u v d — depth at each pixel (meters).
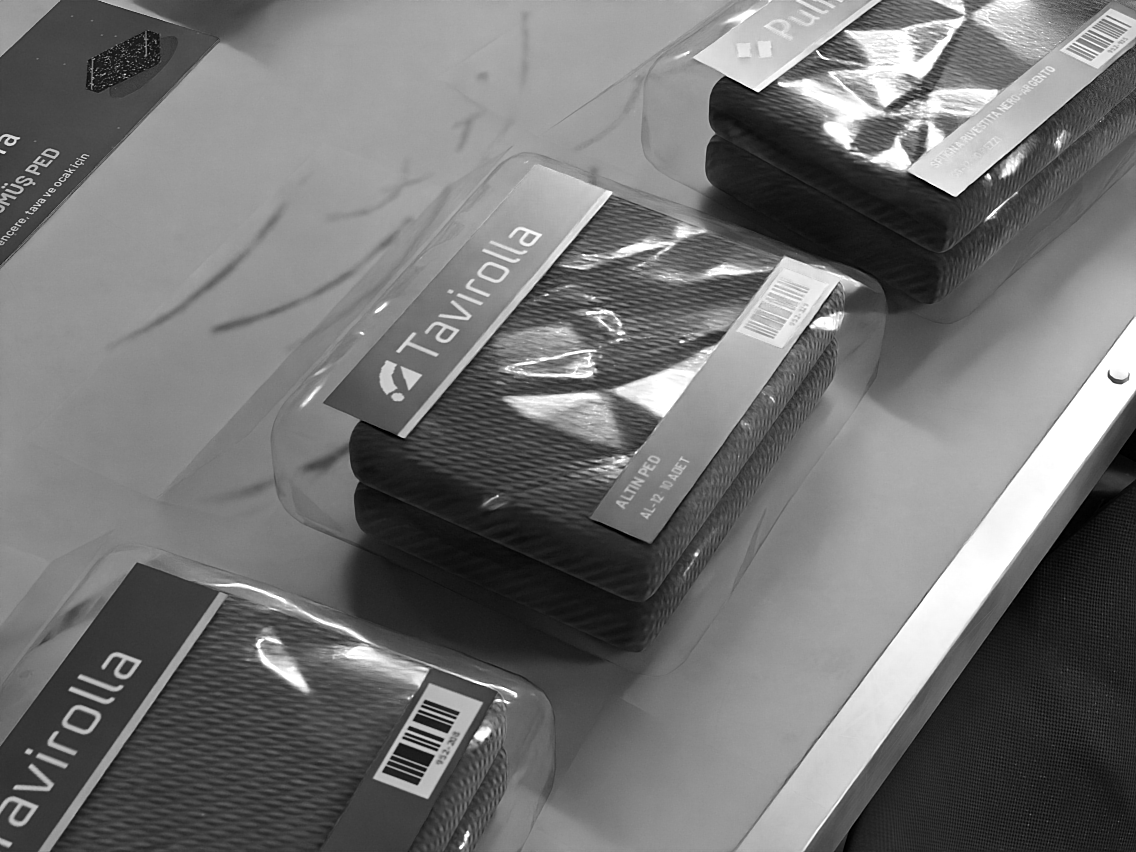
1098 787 0.662
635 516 0.558
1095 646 0.662
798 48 0.687
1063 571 0.662
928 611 0.593
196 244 0.692
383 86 0.745
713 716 0.570
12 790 0.502
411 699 0.519
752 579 0.601
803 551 0.608
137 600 0.539
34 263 0.685
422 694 0.520
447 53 0.757
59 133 0.726
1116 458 1.368
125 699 0.519
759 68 0.681
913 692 0.575
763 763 0.561
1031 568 0.629
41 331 0.665
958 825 0.643
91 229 0.696
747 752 0.563
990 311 0.672
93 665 0.525
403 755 0.508
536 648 0.585
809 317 0.606
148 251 0.689
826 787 0.555
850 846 0.593
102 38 0.760
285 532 0.612
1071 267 0.686
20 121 0.730
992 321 0.669
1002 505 0.618
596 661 0.582
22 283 0.679
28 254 0.688
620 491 0.563
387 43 0.761
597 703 0.573
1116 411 0.643
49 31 0.763
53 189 0.707
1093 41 0.690
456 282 0.615
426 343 0.599
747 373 0.592
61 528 0.613
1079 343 0.663
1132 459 1.429
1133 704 0.665
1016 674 0.655
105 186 0.710
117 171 0.715
